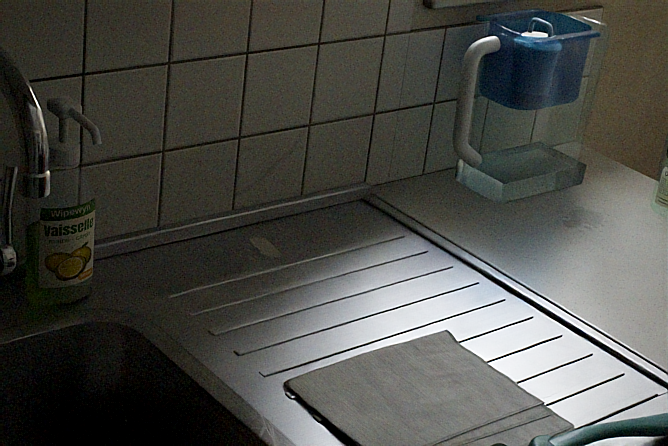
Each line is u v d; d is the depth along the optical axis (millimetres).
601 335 1344
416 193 1620
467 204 1608
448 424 1161
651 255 1537
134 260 1384
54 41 1252
